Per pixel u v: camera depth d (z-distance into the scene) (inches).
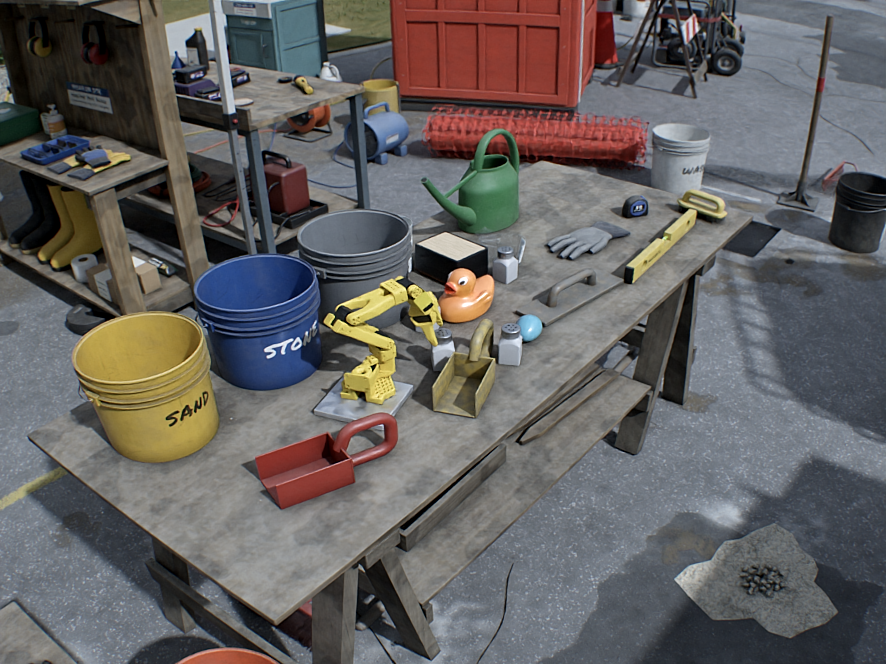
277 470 59.25
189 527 55.00
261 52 226.68
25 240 143.68
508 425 64.16
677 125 172.83
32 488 99.24
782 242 154.05
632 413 101.86
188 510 56.44
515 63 207.80
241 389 68.68
